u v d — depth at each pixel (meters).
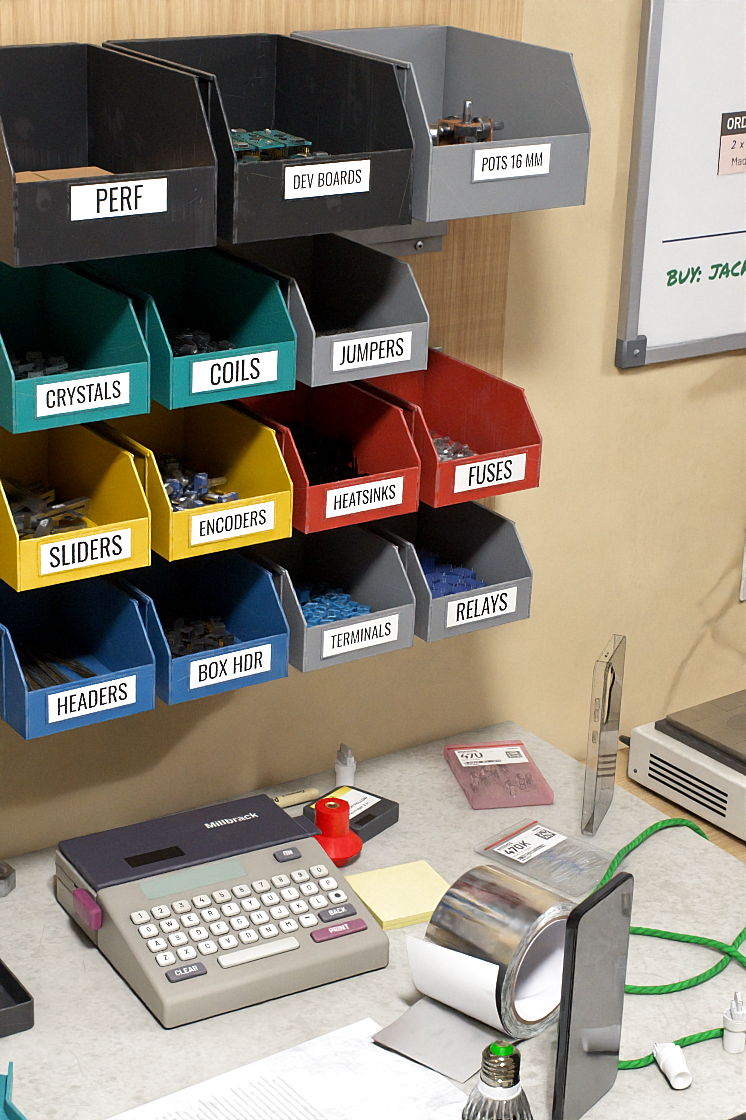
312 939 1.574
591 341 1.930
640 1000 1.566
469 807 1.846
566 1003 1.369
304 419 1.744
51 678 1.573
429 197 1.512
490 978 1.459
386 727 1.936
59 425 1.427
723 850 1.787
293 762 1.886
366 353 1.553
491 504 1.907
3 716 1.515
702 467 2.066
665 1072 1.467
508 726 2.003
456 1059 1.479
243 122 1.622
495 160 1.533
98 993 1.551
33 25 1.511
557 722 2.063
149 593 1.711
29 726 1.490
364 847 1.772
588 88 1.834
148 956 1.533
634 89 1.864
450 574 1.770
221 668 1.569
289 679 1.853
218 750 1.833
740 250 1.987
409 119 1.513
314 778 1.888
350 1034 1.511
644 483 2.027
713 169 1.935
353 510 1.593
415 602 1.659
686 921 1.675
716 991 1.581
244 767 1.855
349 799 1.815
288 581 1.611
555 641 2.026
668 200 1.915
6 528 1.446
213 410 1.632
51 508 1.515
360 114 1.537
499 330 1.848
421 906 1.666
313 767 1.901
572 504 1.981
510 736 1.983
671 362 1.996
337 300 1.676
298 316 1.534
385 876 1.709
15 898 1.675
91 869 1.611
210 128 1.429
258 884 1.612
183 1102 1.428
